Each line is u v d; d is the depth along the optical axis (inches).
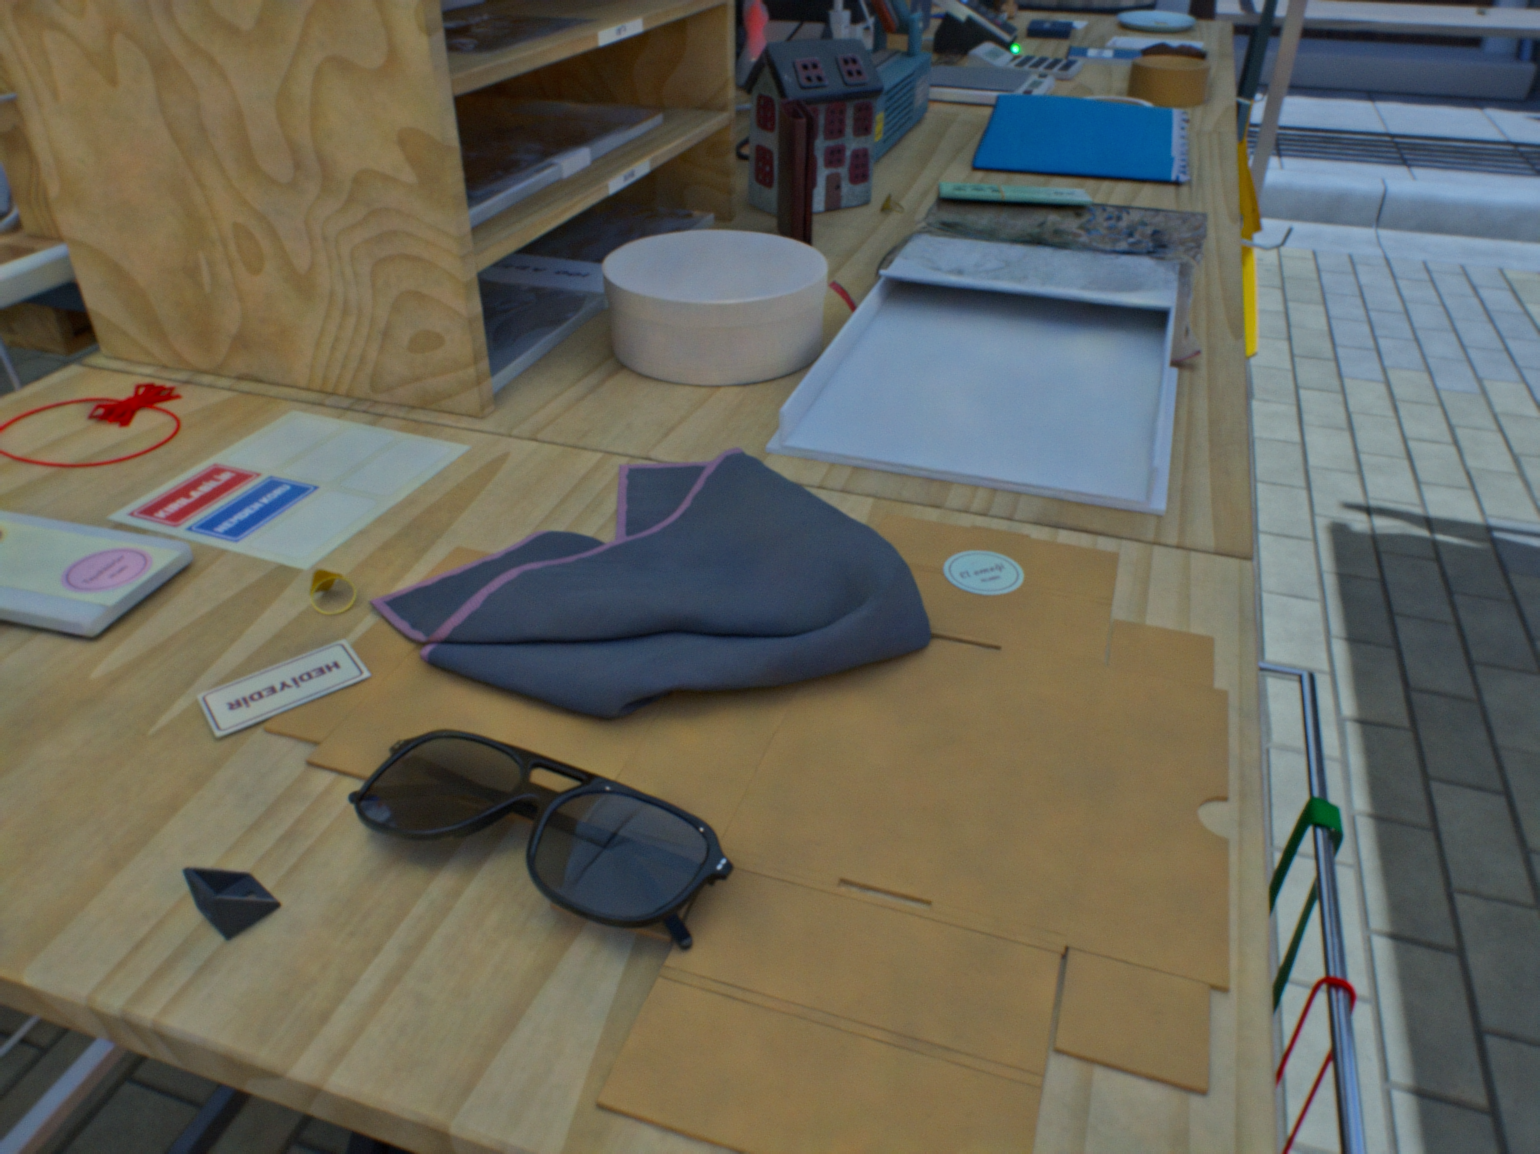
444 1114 12.53
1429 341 110.82
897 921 14.66
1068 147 47.73
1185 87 57.64
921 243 35.24
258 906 14.61
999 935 14.49
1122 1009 13.59
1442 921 51.81
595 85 39.68
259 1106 43.95
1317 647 69.12
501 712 18.05
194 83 24.83
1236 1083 12.91
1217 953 14.28
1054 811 16.32
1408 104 183.18
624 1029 13.43
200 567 21.68
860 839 15.85
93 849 15.72
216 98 24.85
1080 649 19.55
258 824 16.14
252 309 27.63
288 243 26.26
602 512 23.52
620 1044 13.27
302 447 25.79
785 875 15.29
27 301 40.86
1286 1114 44.03
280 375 28.45
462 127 34.45
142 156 26.29
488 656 18.52
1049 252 34.58
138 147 26.20
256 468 24.93
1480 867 54.56
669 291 28.13
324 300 26.79
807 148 36.46
